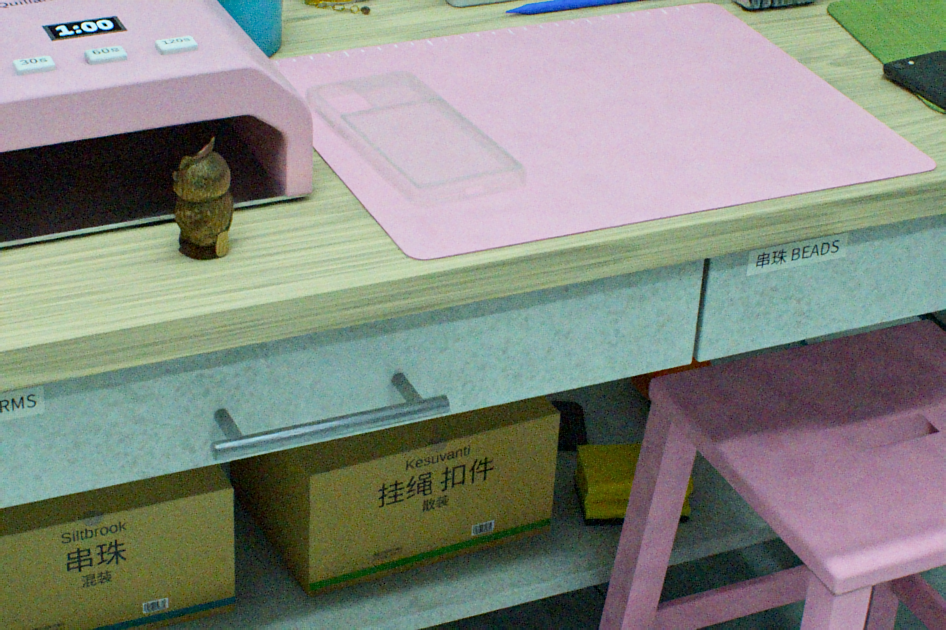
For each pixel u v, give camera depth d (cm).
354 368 120.3
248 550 183.7
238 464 188.1
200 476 170.7
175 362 114.7
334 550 177.0
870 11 153.4
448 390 124.1
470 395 125.1
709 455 159.5
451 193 124.4
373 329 119.5
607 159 129.5
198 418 117.3
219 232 115.7
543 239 120.3
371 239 119.3
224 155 126.3
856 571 146.0
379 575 181.0
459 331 122.3
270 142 123.2
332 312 115.1
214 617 175.4
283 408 119.5
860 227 129.3
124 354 110.6
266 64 120.1
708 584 216.7
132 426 115.6
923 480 155.8
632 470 189.5
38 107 112.3
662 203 124.8
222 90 116.7
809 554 148.3
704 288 129.4
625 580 175.3
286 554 181.3
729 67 143.0
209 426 117.9
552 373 127.0
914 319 238.6
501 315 123.0
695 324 130.1
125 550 168.0
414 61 141.0
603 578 184.8
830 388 166.4
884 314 137.0
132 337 110.3
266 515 184.0
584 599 213.5
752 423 161.4
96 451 115.4
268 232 119.4
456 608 178.9
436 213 122.1
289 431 115.8
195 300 112.4
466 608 179.4
